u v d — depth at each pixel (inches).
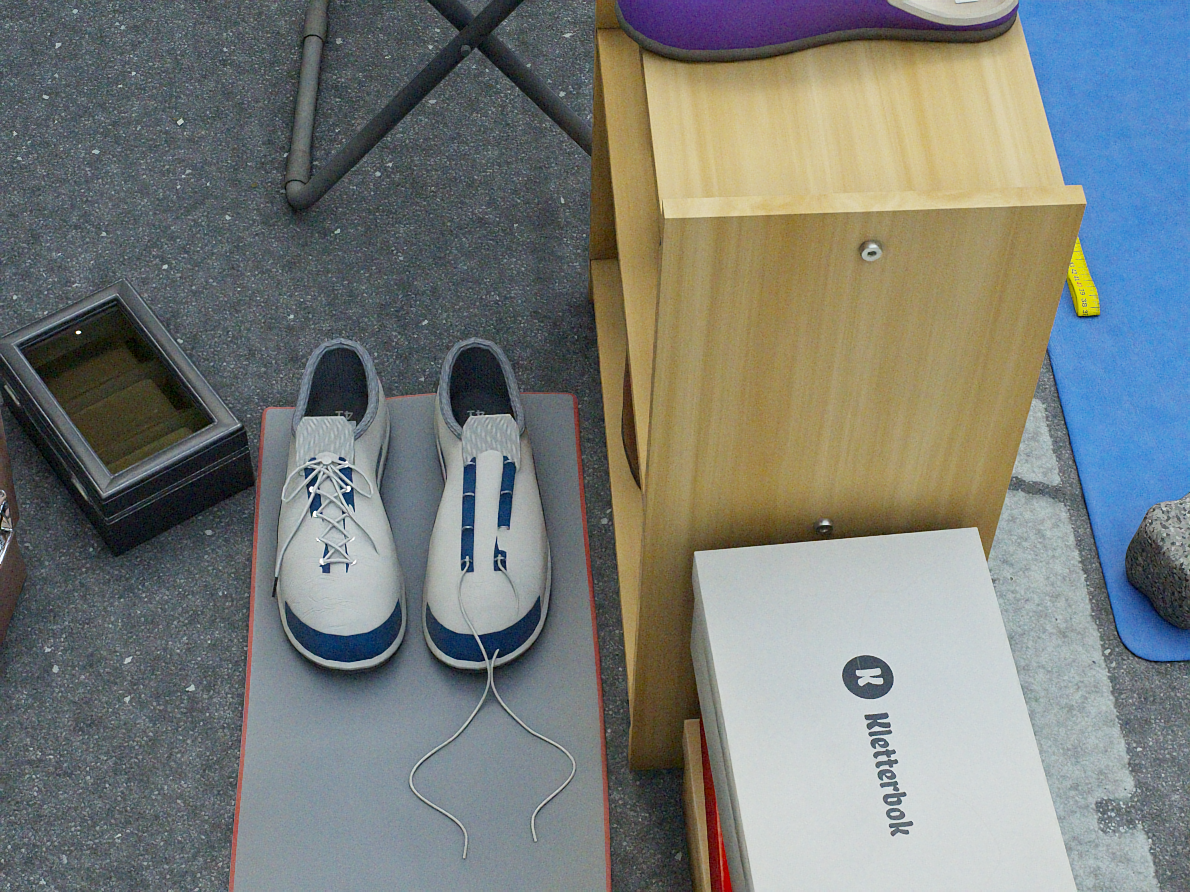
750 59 53.84
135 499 71.52
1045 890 52.12
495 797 67.77
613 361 75.68
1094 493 75.26
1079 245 81.89
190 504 73.49
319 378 74.85
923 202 49.78
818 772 53.90
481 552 69.58
